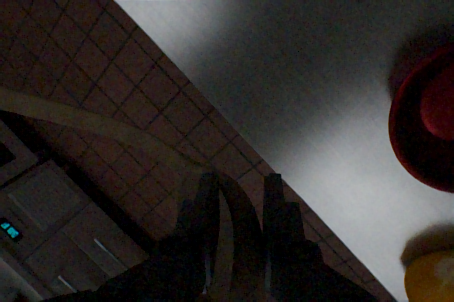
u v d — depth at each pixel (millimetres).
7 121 1868
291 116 429
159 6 423
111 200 1867
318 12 372
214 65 432
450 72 353
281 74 412
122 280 107
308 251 112
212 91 448
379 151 414
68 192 1665
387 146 409
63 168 1812
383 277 485
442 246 438
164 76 1466
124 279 108
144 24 438
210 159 1571
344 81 393
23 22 1573
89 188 1880
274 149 455
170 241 118
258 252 141
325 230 1538
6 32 1623
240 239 138
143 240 1920
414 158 367
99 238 1638
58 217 1556
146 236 1899
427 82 363
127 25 1421
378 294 1594
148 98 1537
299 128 433
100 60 1528
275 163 463
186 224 131
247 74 424
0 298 1242
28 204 1495
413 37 353
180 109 1508
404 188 423
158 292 97
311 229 1558
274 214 122
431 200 419
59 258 1449
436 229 432
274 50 403
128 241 1739
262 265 142
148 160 1678
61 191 1643
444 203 415
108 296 100
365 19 361
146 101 1544
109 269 1580
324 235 1550
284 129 439
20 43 1624
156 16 429
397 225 446
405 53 362
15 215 1427
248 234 140
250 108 441
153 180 1721
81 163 1822
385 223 450
